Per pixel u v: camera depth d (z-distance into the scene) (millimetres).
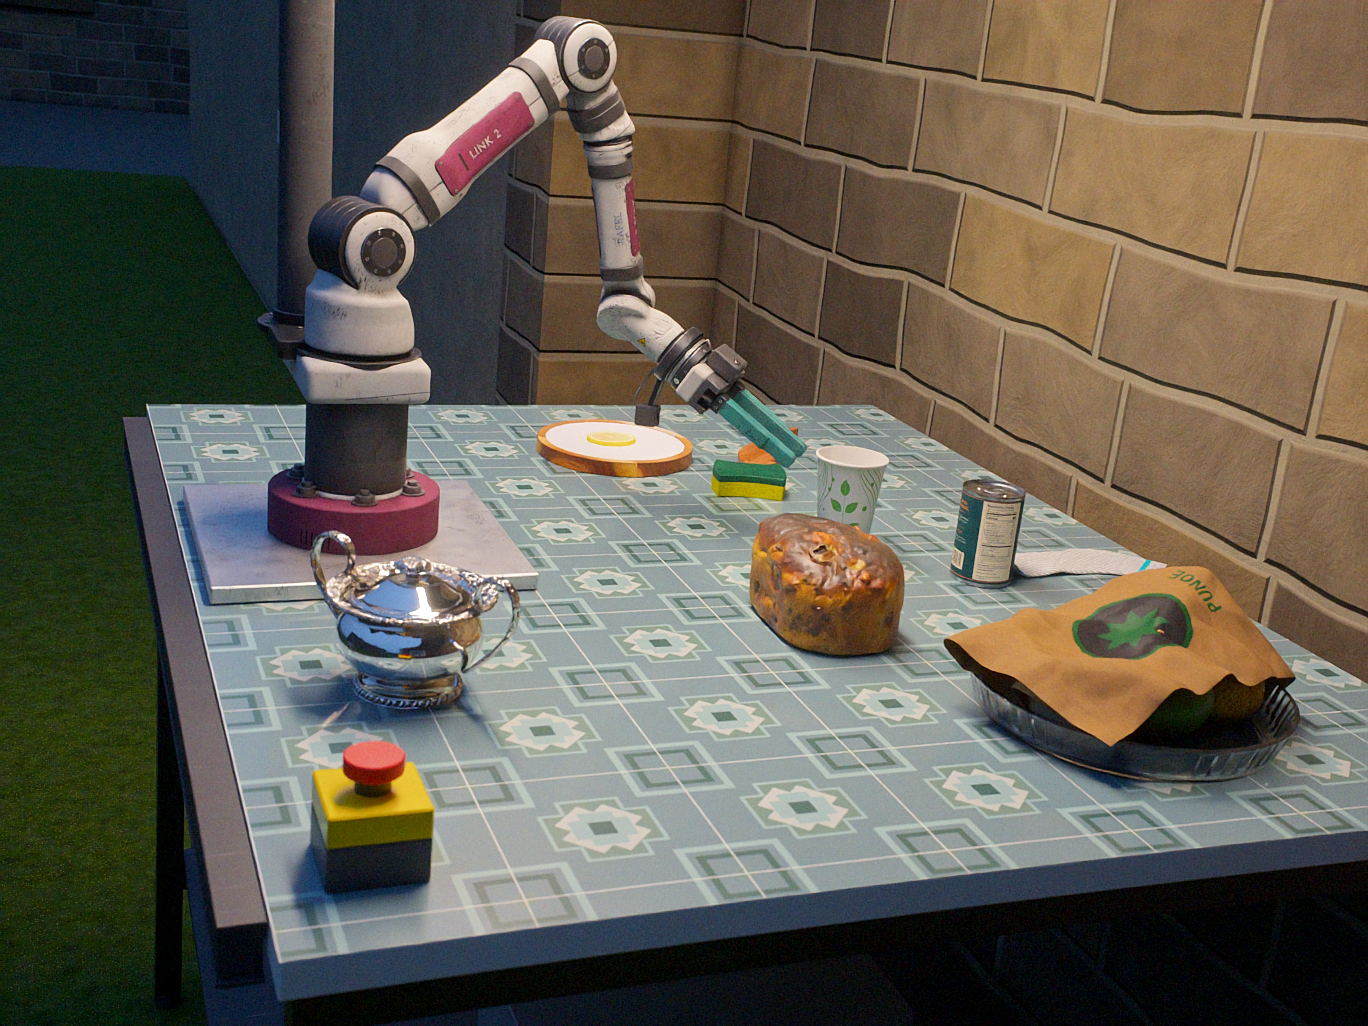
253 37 7001
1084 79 2055
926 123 2418
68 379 5469
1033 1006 2216
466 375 3683
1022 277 2191
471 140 1588
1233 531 1817
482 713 1315
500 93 1605
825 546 1512
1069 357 2095
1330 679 1572
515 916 1039
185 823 2806
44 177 9681
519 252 3219
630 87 3008
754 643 1513
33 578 3788
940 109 2380
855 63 2624
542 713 1326
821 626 1487
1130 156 1972
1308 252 1704
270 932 1010
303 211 1618
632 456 2011
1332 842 1267
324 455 1593
